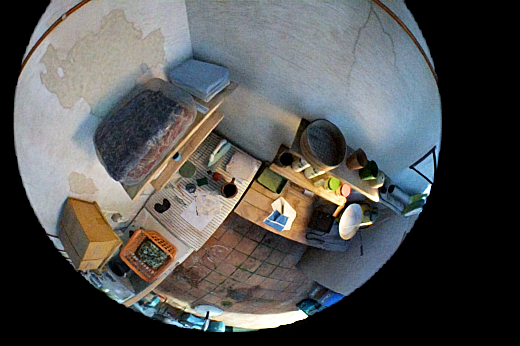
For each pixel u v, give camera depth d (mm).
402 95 138
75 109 243
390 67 142
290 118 589
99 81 301
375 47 154
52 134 154
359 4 106
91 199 362
